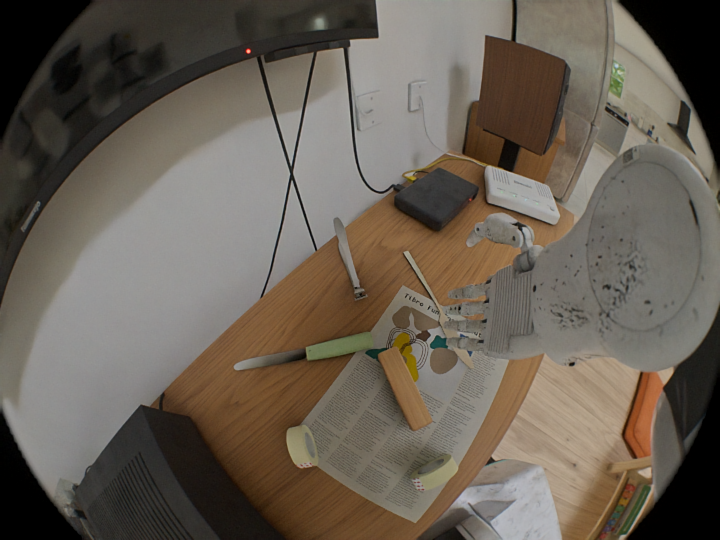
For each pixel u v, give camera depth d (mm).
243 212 368
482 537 171
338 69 321
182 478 141
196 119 220
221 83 212
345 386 302
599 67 371
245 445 255
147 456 140
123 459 127
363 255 430
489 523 221
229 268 405
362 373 311
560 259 79
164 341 348
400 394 257
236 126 271
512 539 169
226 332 362
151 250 264
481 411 257
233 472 228
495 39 335
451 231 446
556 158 1054
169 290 319
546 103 368
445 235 441
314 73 298
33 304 90
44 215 89
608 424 444
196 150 247
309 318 367
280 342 347
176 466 150
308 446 244
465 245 423
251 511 176
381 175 608
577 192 1325
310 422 275
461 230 446
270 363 324
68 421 142
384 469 231
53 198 96
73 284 161
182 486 130
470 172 569
